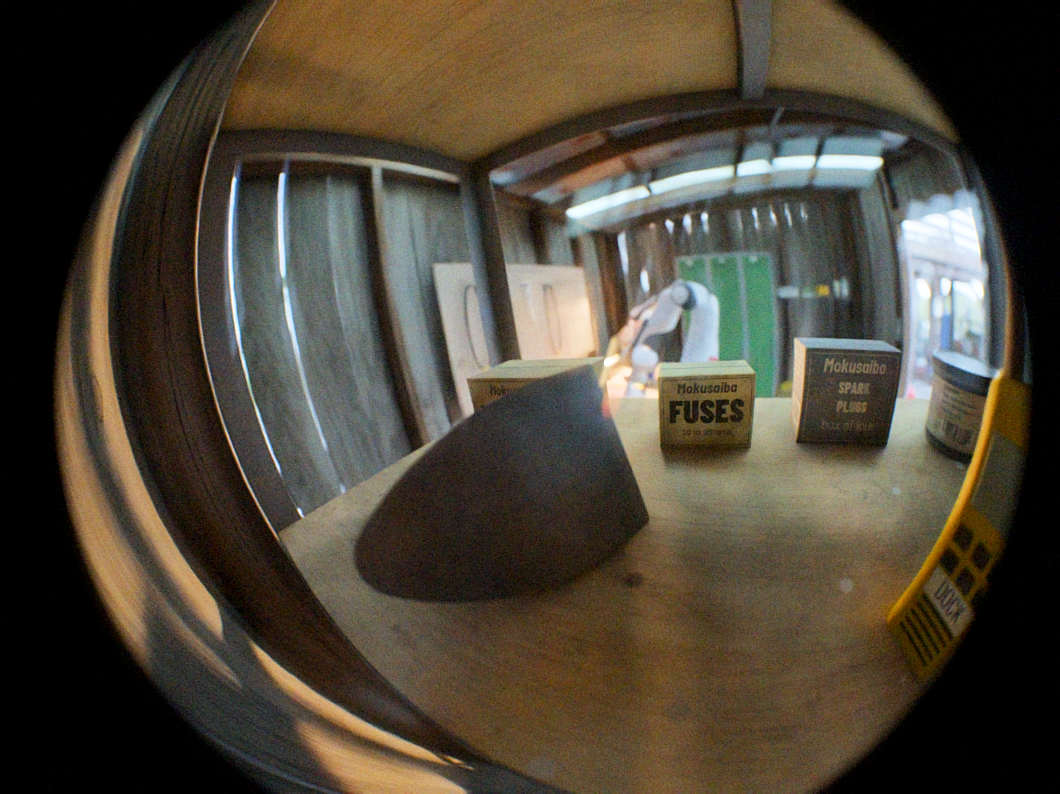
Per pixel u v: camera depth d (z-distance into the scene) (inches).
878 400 6.03
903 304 40.14
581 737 2.37
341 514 9.04
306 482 29.76
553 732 2.51
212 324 5.90
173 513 3.71
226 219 5.48
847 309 78.91
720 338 96.28
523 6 3.91
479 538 4.95
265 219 22.46
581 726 2.57
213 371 6.08
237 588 5.16
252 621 5.15
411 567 4.24
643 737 2.15
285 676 4.30
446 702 3.07
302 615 7.17
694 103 9.17
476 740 2.36
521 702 3.13
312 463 30.79
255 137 5.05
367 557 3.94
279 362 27.21
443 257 49.54
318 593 5.33
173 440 4.20
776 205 80.13
